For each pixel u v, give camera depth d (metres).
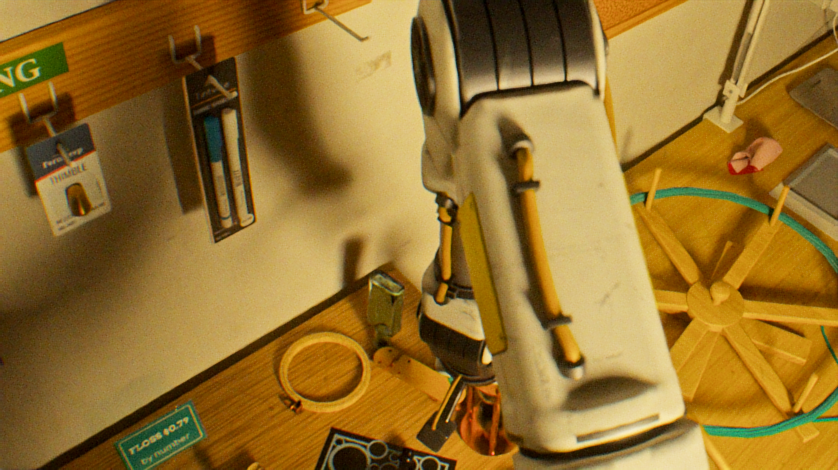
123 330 0.814
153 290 0.826
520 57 0.414
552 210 0.398
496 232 0.387
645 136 1.616
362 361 1.006
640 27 1.390
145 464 0.809
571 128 0.416
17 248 0.663
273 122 0.863
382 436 0.940
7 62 0.567
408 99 1.026
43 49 0.588
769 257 1.480
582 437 0.361
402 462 0.903
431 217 1.192
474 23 0.408
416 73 0.441
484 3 0.417
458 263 0.593
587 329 0.383
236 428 0.894
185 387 0.935
